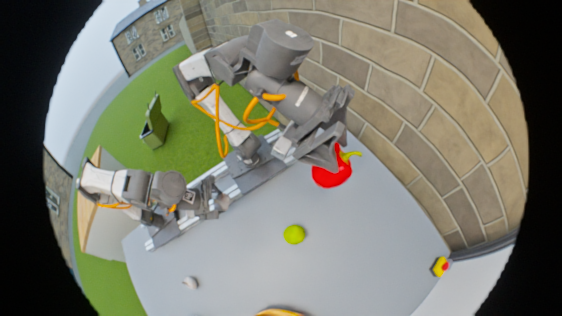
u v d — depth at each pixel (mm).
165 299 343
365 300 346
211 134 1771
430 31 184
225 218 559
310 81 886
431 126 387
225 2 945
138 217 352
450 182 377
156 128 1648
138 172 233
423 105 379
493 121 121
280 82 195
